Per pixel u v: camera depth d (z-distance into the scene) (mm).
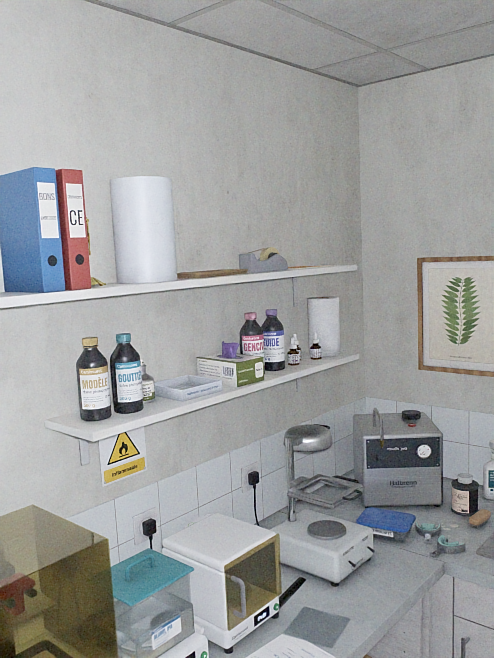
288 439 1812
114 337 1603
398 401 2487
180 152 1744
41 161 1421
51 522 1488
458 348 2288
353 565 1662
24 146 1387
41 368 1448
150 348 1697
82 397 1413
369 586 1653
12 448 1402
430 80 2237
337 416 2425
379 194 2432
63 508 1512
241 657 1387
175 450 1787
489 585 1682
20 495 1423
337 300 2112
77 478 1539
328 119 2290
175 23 1665
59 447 1495
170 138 1713
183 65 1735
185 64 1740
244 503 2022
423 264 2336
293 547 1734
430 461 2100
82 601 1558
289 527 1808
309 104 2195
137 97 1619
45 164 1429
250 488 2034
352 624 1489
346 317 2453
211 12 1606
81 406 1421
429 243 2322
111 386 1604
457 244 2252
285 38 1834
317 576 1717
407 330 2429
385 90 2358
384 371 2520
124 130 1593
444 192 2258
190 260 1794
